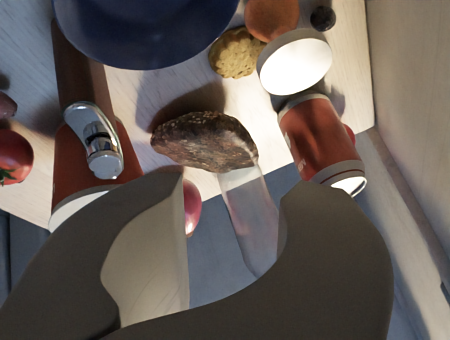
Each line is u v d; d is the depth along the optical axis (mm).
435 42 301
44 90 390
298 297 85
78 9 286
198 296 1688
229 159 487
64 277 90
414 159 501
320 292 86
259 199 1760
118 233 105
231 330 78
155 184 140
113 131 316
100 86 317
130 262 114
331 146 453
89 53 293
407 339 1394
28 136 433
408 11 323
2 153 385
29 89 383
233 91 466
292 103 489
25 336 76
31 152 410
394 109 492
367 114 585
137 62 316
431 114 377
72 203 364
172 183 141
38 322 79
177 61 322
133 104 438
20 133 426
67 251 98
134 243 115
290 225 109
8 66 355
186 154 483
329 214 118
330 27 399
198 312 81
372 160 805
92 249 99
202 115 439
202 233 1786
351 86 520
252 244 1696
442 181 430
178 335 77
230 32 390
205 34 316
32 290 87
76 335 77
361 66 493
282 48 316
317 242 102
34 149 452
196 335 77
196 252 1762
